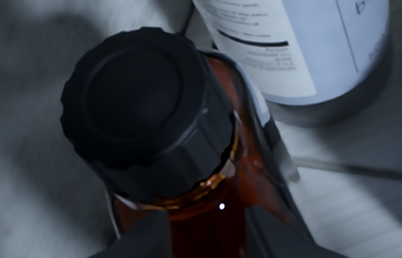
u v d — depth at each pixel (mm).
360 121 404
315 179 398
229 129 191
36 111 344
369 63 373
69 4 354
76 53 365
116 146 179
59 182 367
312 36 338
